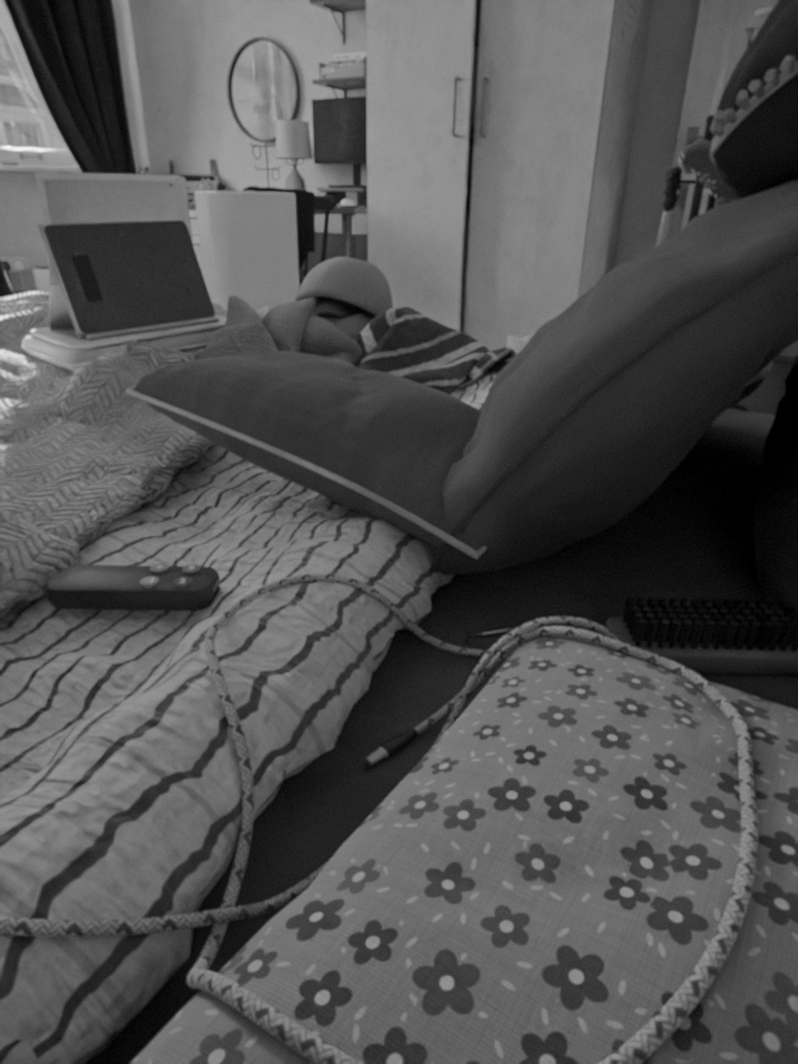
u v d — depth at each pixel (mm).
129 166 4180
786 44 381
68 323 1185
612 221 2984
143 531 613
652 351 395
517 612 559
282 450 589
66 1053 235
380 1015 195
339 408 574
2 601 468
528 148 2642
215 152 3991
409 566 527
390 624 470
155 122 4109
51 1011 237
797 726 329
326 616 439
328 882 254
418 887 236
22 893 253
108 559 562
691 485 816
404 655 505
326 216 3121
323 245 3194
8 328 1232
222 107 3857
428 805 275
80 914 254
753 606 498
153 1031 276
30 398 918
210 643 378
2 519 534
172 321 1190
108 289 1120
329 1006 198
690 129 2677
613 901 225
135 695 381
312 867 344
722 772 284
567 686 344
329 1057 180
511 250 2822
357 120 3362
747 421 1058
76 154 3856
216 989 206
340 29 3382
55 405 838
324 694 386
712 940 204
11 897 252
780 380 1494
